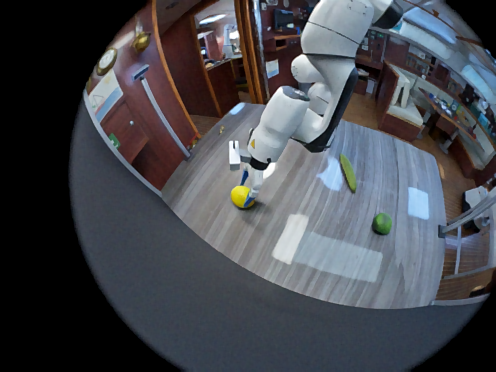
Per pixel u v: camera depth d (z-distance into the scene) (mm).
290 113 266
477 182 1121
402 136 1716
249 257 392
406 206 463
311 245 414
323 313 198
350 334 106
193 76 1487
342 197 504
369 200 491
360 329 123
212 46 2128
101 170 78
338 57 185
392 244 389
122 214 93
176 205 488
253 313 123
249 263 381
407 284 290
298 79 420
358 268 359
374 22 149
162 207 372
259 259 390
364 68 2389
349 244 408
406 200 478
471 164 1096
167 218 310
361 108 2172
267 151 317
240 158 337
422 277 287
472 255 562
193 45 1000
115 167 170
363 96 2478
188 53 1115
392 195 496
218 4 710
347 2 89
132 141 358
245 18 707
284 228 449
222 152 651
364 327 130
